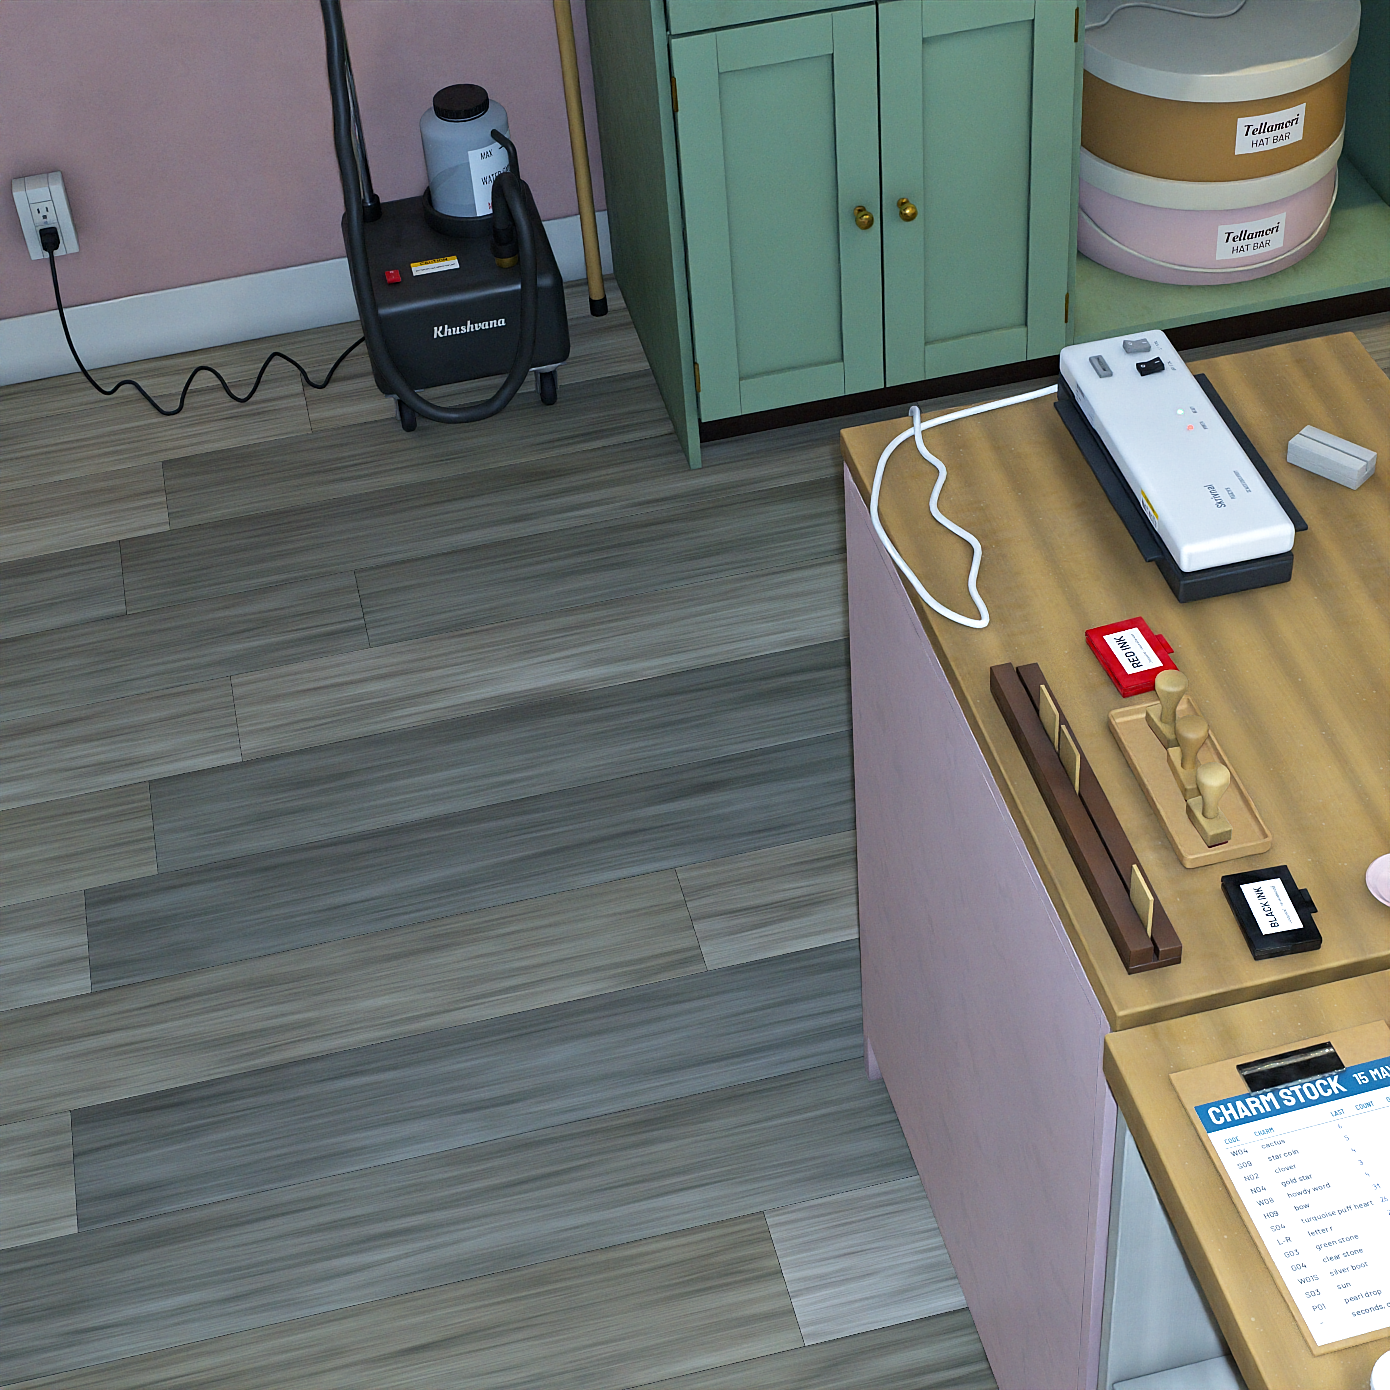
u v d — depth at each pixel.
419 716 3.415
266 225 4.002
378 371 3.773
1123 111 3.731
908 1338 2.641
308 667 3.506
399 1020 3.015
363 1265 2.756
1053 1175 2.076
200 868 3.228
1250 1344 1.576
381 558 3.676
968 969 2.241
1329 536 2.156
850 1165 2.812
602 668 3.463
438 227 3.830
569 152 4.041
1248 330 3.930
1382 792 1.925
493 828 3.246
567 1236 2.767
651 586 3.587
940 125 3.482
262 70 3.830
